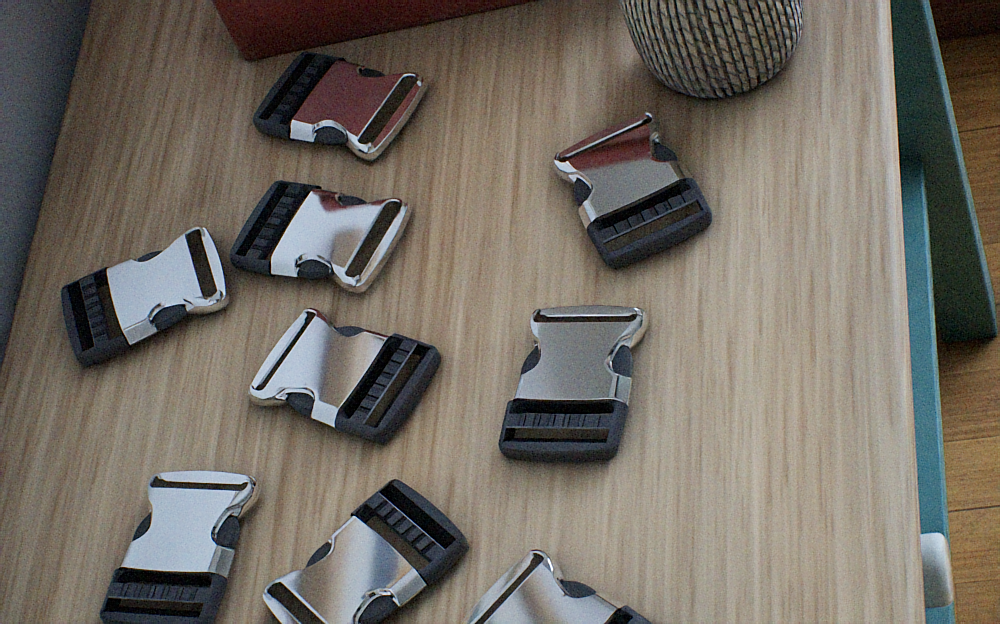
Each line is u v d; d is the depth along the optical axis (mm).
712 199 996
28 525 992
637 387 944
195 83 1141
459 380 974
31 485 1006
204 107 1128
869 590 854
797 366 928
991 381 1836
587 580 893
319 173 1076
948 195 1736
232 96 1127
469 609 900
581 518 912
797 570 868
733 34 993
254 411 996
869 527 871
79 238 1095
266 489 967
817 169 990
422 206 1044
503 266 1007
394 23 1118
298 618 921
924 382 1581
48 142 1176
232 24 1120
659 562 888
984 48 2059
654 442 924
